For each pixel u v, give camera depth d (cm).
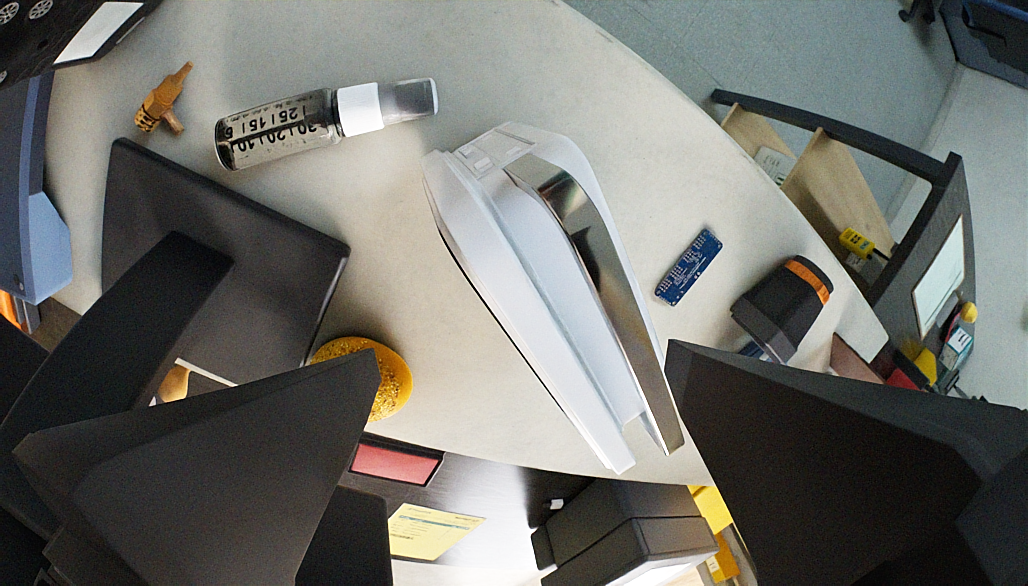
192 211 17.9
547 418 34.4
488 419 33.1
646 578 47.8
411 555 64.0
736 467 6.4
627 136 22.1
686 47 107.6
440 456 45.8
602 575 46.5
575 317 15.4
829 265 31.5
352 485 48.7
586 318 15.6
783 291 27.8
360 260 23.3
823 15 102.5
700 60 110.5
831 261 31.2
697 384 7.9
